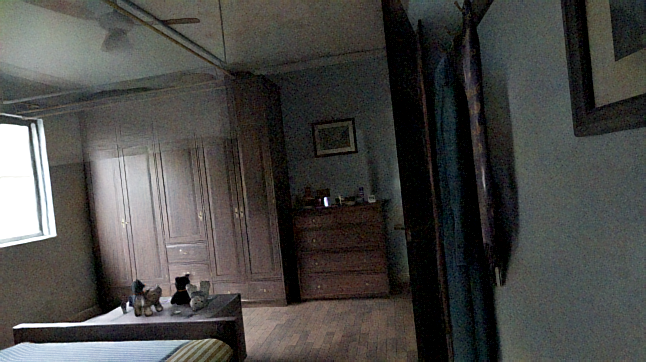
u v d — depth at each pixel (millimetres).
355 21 3194
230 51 3595
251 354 2750
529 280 812
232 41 3351
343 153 4119
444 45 1537
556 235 652
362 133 4098
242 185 3737
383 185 4074
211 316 2292
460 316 1191
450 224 1185
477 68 880
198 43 3314
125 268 4010
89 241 4086
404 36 1810
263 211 3700
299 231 3763
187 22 2294
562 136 592
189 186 3838
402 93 1575
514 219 871
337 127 4136
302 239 3758
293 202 4266
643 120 367
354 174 4128
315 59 4096
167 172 3878
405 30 1860
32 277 3412
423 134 2181
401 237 4056
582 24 473
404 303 3455
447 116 1146
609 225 488
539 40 640
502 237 984
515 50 755
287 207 4066
